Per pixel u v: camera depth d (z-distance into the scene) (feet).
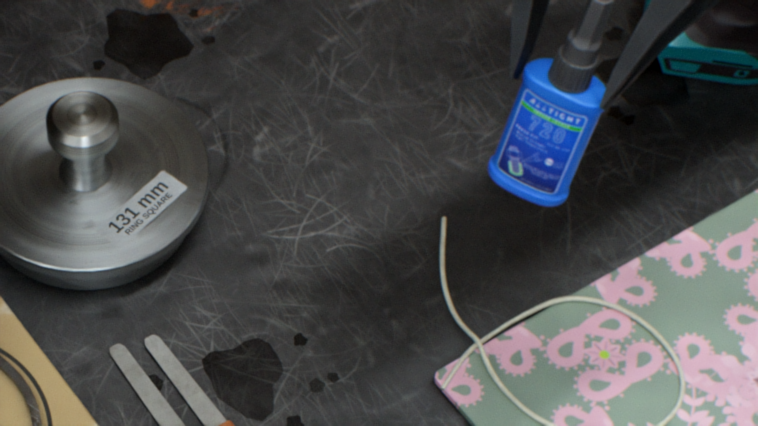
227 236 3.630
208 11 3.946
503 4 3.935
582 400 3.389
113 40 3.902
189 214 3.523
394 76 3.837
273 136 3.760
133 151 3.608
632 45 2.536
